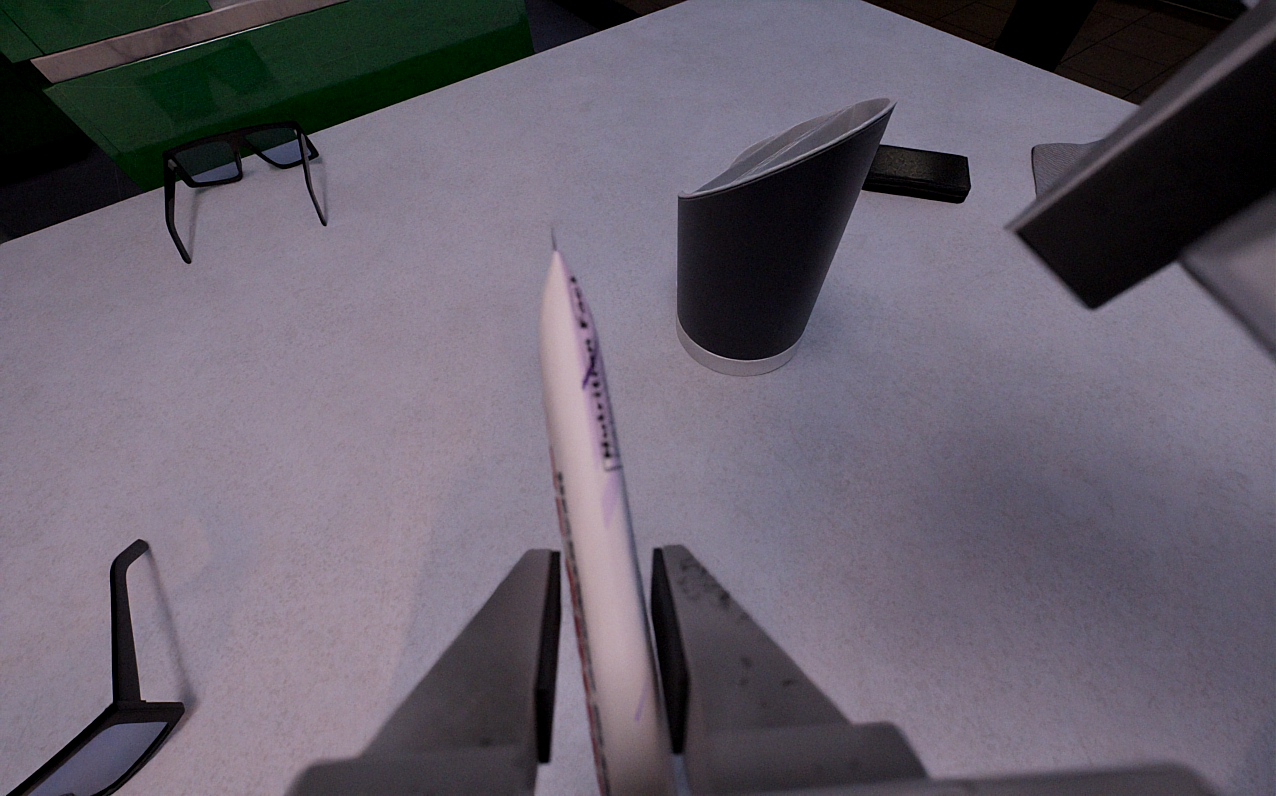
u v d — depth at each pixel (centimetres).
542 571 9.5
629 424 39.6
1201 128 6.3
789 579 32.6
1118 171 6.7
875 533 34.0
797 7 81.2
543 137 63.1
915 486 35.7
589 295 47.5
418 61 73.0
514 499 36.5
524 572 9.5
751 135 61.3
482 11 73.4
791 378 41.3
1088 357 41.1
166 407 42.5
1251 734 27.1
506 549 34.5
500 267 50.2
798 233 28.8
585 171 58.7
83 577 34.7
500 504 36.3
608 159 59.8
